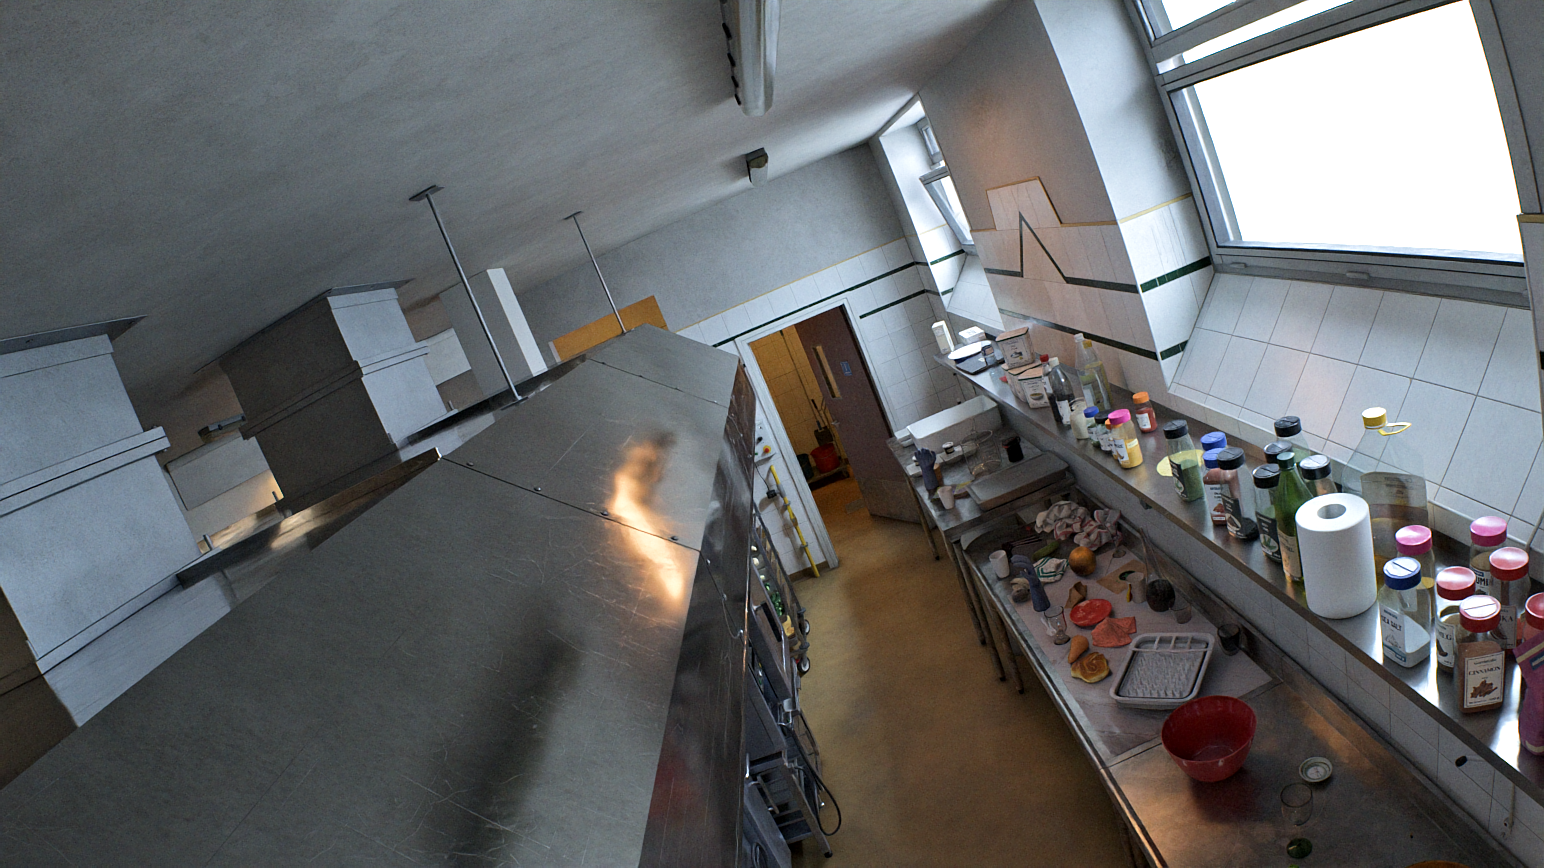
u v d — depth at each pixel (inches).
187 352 81.82
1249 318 84.12
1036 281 135.98
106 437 53.32
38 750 18.38
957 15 91.79
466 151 65.04
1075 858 115.53
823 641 225.01
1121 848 112.83
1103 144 91.32
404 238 87.02
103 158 30.71
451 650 32.30
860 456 288.78
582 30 49.11
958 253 225.28
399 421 104.36
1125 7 87.07
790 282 249.09
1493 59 31.00
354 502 50.06
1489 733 34.42
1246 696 86.54
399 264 101.06
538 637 36.00
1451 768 54.47
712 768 36.70
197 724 21.94
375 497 46.36
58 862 14.82
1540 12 26.61
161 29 24.35
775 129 134.57
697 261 248.19
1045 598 126.87
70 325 49.16
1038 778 137.42
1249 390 80.54
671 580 47.30
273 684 25.49
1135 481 88.04
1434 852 53.63
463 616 35.16
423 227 86.44
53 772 17.15
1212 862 67.54
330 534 37.90
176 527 58.24
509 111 59.68
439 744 26.52
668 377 105.76
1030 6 89.40
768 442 258.01
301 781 21.98
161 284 53.90
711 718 40.06
